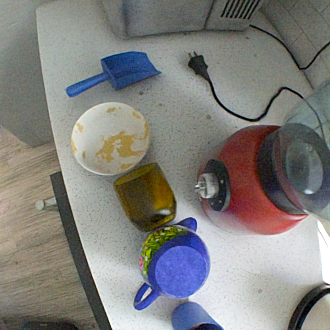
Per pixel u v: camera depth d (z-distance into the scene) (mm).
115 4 233
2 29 344
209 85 349
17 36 398
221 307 370
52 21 327
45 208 442
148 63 340
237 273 368
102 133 341
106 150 344
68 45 334
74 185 351
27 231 1244
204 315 298
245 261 367
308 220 369
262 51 348
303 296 377
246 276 369
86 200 353
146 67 341
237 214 252
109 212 355
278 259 370
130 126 334
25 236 1245
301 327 346
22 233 1244
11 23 339
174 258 237
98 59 339
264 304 373
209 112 352
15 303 1263
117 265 359
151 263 245
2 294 1256
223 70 348
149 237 283
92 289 408
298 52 330
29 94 710
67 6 325
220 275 367
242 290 370
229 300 370
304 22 251
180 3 243
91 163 332
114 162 345
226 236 364
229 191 242
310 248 372
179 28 315
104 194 353
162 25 301
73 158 348
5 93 632
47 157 1227
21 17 335
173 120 351
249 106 354
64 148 347
